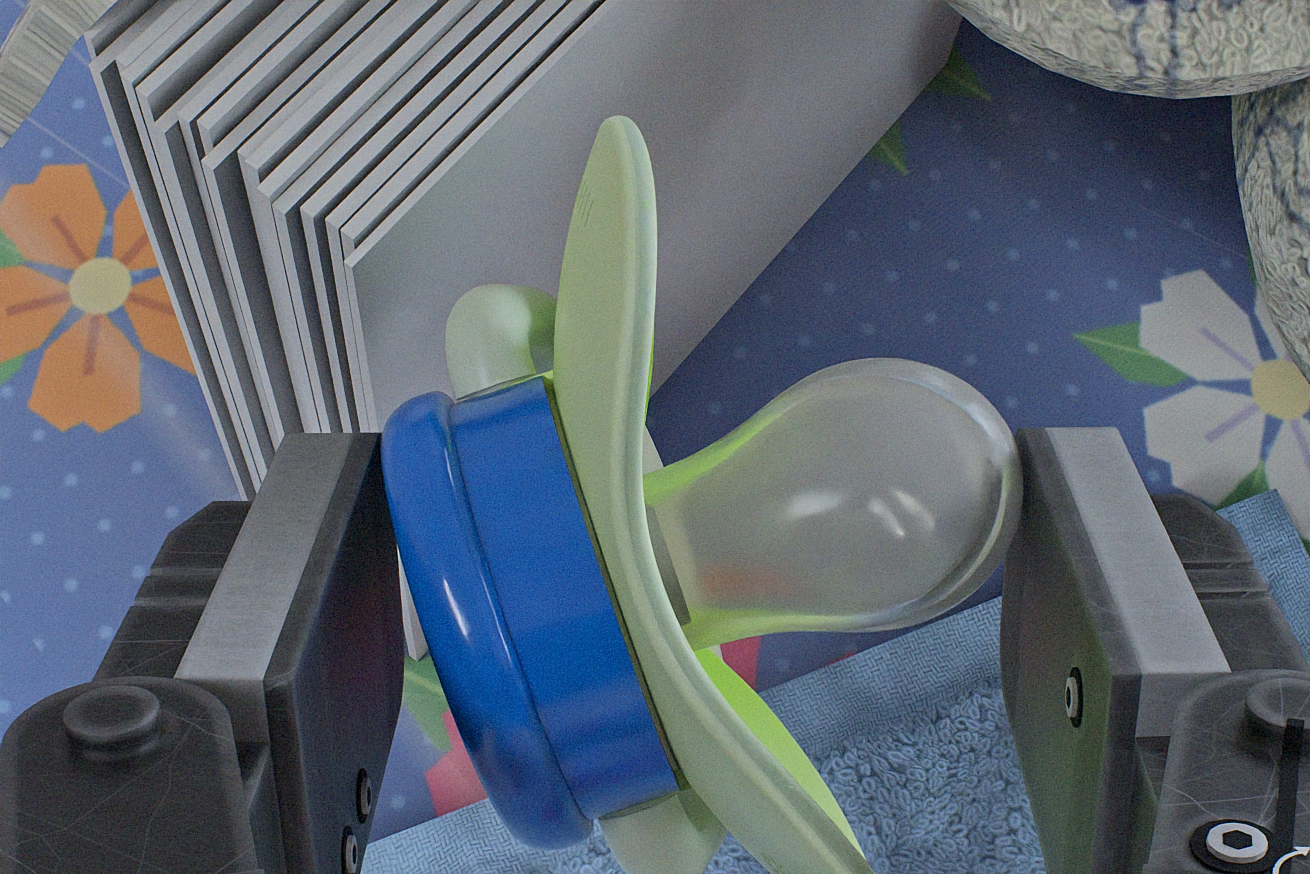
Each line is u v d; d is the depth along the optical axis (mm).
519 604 123
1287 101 184
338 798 120
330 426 189
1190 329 270
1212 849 88
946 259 272
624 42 167
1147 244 275
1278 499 255
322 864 114
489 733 122
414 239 156
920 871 234
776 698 241
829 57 227
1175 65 174
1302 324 192
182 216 168
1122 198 278
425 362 177
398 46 158
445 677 122
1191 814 92
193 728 100
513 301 140
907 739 240
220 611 114
